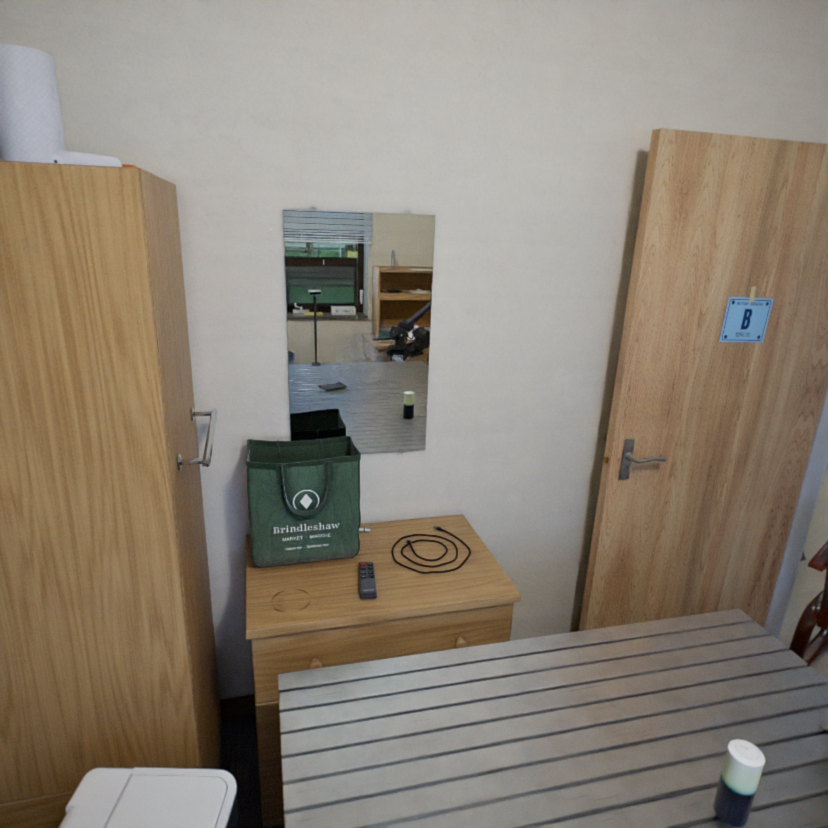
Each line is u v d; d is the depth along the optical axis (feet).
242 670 6.967
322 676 4.537
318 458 6.189
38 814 4.589
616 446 6.612
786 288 6.605
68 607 4.126
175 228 5.024
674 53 5.972
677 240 6.012
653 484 6.946
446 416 6.601
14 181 3.277
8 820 4.538
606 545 7.033
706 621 5.339
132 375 3.753
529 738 4.078
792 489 7.659
